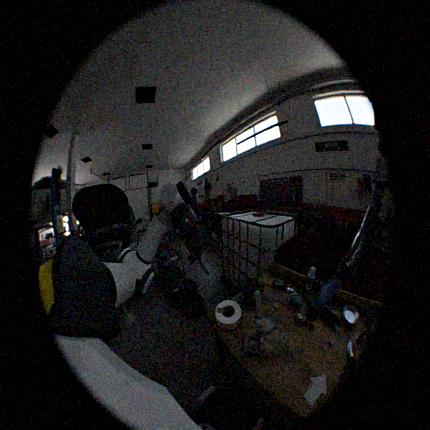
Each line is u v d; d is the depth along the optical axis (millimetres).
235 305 561
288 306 499
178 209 339
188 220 341
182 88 1754
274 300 581
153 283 2093
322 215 1612
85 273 60
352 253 104
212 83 1725
